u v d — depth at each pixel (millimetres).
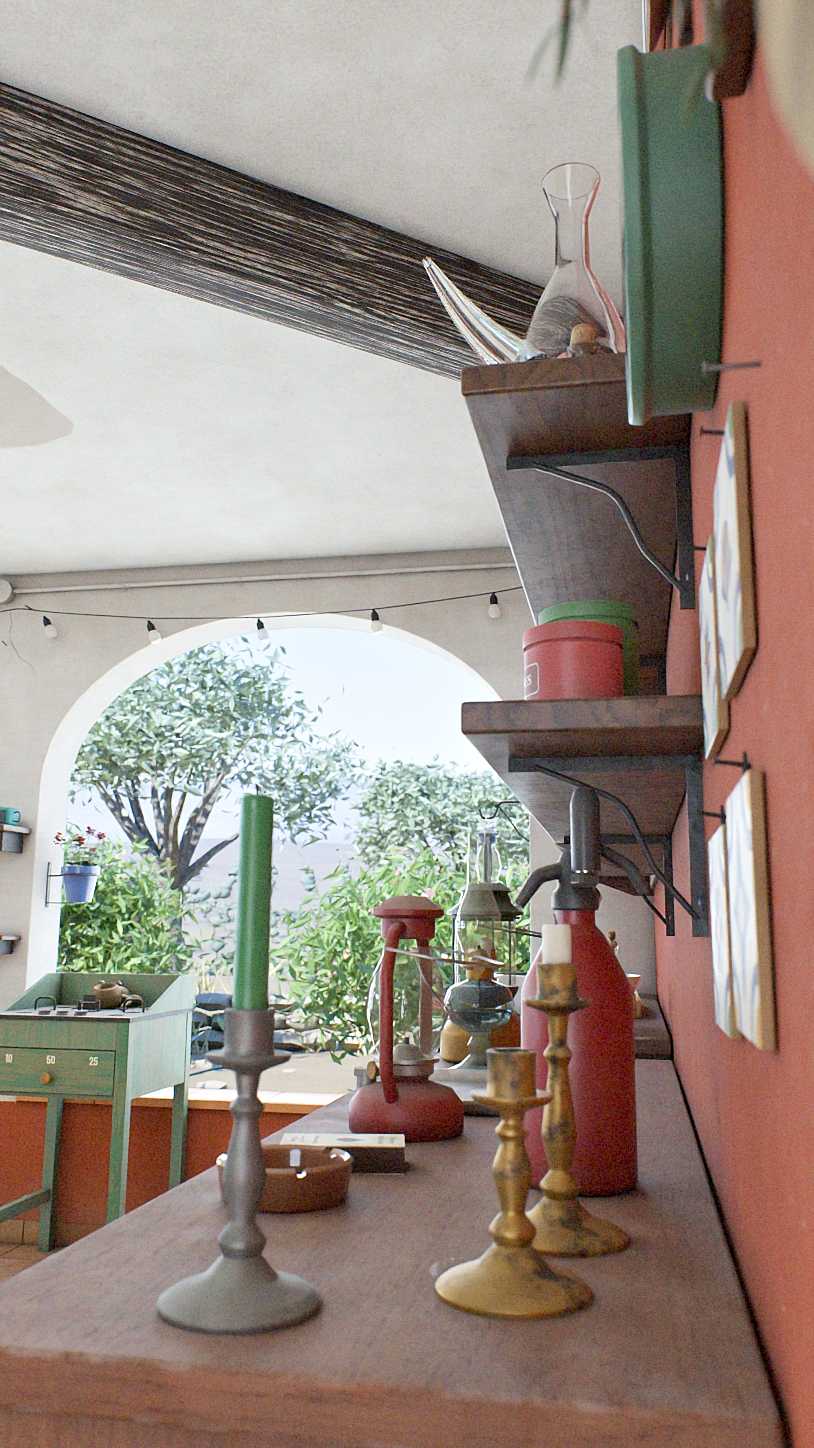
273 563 4126
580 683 941
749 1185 674
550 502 1222
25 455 3240
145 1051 3476
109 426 3047
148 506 3620
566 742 959
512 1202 672
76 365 2719
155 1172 3801
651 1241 789
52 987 3880
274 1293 625
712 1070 981
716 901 762
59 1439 576
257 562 4140
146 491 3496
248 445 3156
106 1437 571
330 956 6984
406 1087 1185
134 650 4175
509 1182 671
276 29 1699
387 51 1739
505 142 1936
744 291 573
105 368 2732
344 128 1907
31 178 1811
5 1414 584
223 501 3570
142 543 3967
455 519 3703
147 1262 725
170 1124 3821
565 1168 794
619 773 1140
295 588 4090
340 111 1867
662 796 1325
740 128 571
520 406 1000
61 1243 3815
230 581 4135
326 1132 1203
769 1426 500
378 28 1695
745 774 548
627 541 1340
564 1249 748
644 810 1475
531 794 1320
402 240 2188
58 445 3170
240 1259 637
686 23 441
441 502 3558
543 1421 519
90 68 1780
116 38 1720
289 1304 619
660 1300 661
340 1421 536
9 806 4160
